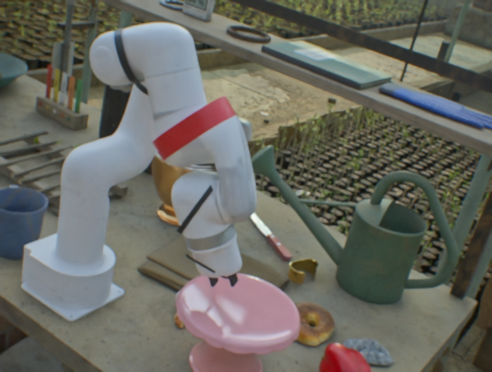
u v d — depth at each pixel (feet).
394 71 22.883
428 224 11.803
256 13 23.694
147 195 5.250
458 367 8.626
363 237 4.426
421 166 15.641
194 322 3.311
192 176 3.229
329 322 4.093
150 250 4.551
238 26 5.030
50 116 6.197
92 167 3.509
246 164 3.172
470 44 31.212
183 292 3.515
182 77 3.076
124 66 3.167
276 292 3.696
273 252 4.877
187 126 3.084
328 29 4.910
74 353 3.543
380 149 14.650
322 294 4.515
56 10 17.249
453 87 23.674
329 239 4.728
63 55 9.042
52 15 17.383
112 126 5.753
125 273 4.247
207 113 3.068
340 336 4.134
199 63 17.953
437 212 4.364
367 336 4.195
